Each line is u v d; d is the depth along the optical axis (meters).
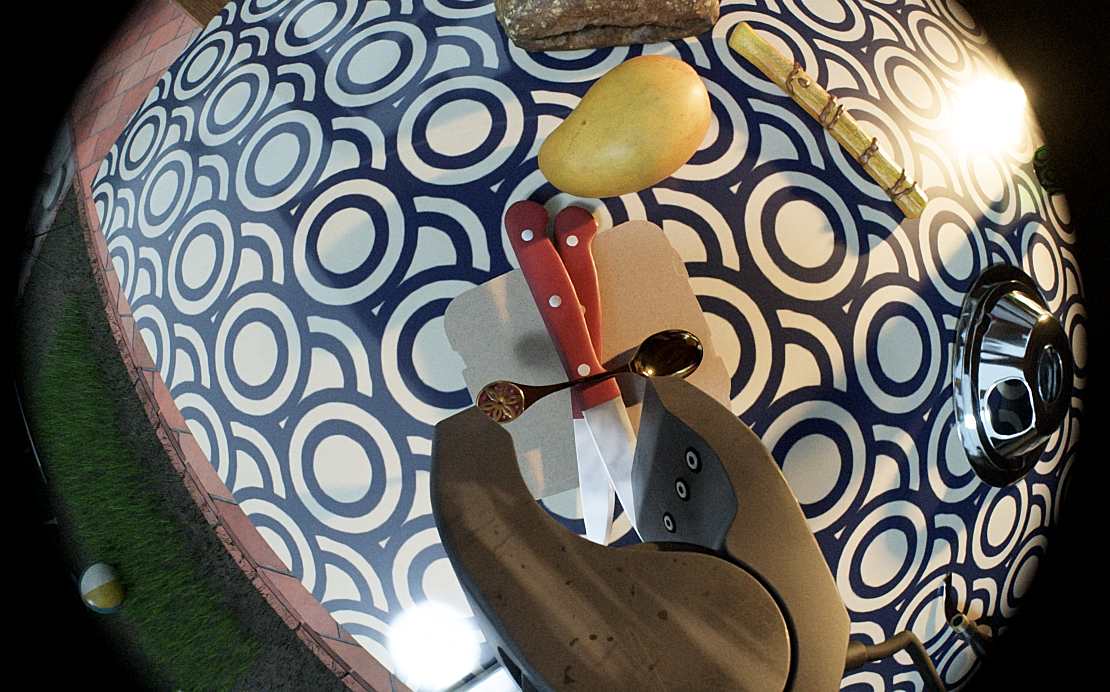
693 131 0.198
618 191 0.220
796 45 0.247
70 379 1.183
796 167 0.243
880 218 0.237
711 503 0.107
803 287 0.239
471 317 0.251
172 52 1.334
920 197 0.214
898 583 0.221
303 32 0.278
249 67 0.281
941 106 0.235
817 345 0.236
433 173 0.259
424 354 0.253
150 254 0.278
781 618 0.064
